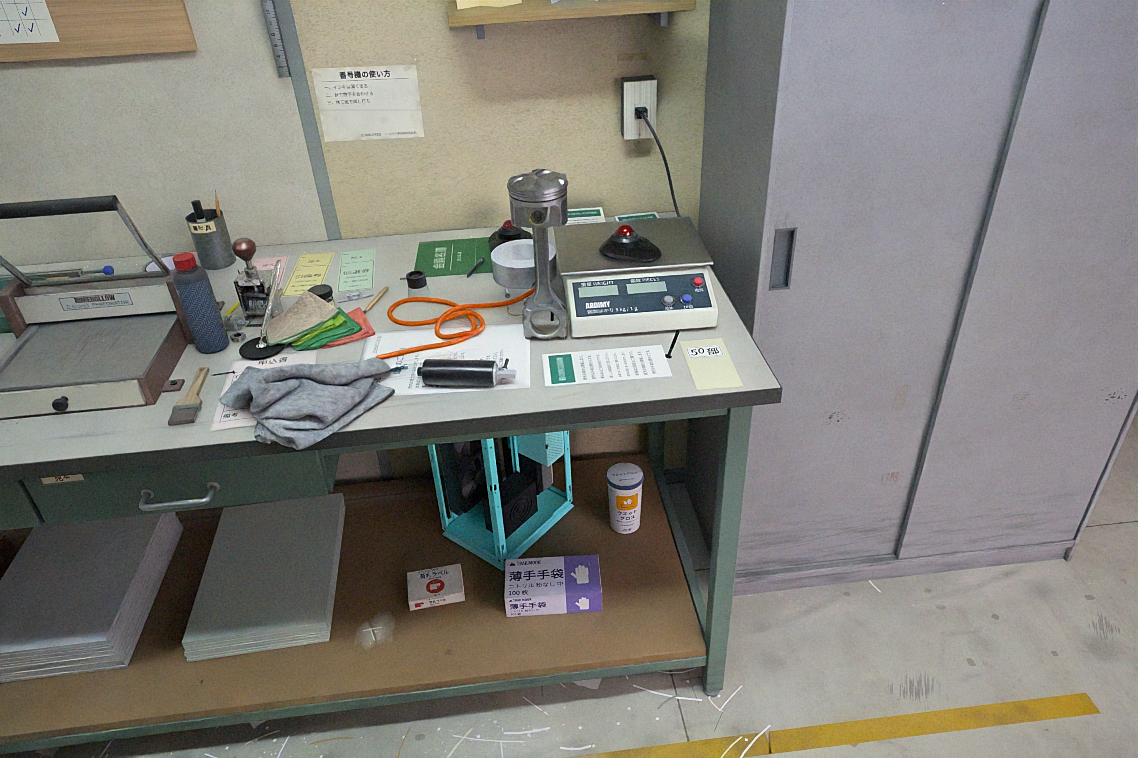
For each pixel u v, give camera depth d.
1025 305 1.618
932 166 1.450
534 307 1.393
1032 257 1.556
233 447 1.228
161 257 1.671
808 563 2.004
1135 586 1.999
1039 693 1.768
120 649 1.719
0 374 1.303
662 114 1.769
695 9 1.657
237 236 1.818
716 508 1.507
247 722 1.793
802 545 1.970
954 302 1.619
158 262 1.405
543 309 1.393
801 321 1.605
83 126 1.655
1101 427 1.828
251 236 1.822
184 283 1.361
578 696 1.809
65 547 1.892
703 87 1.746
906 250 1.541
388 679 1.681
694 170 1.849
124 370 1.296
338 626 1.801
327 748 1.733
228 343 1.461
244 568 1.891
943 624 1.928
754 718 1.746
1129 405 1.800
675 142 1.807
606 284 1.448
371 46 1.629
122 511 1.323
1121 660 1.828
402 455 2.214
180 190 1.748
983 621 1.930
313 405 1.208
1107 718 1.714
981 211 1.512
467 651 1.730
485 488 1.998
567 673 1.703
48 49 1.556
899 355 1.678
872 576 2.039
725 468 1.416
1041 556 2.066
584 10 1.482
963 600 1.984
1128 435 2.476
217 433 1.245
